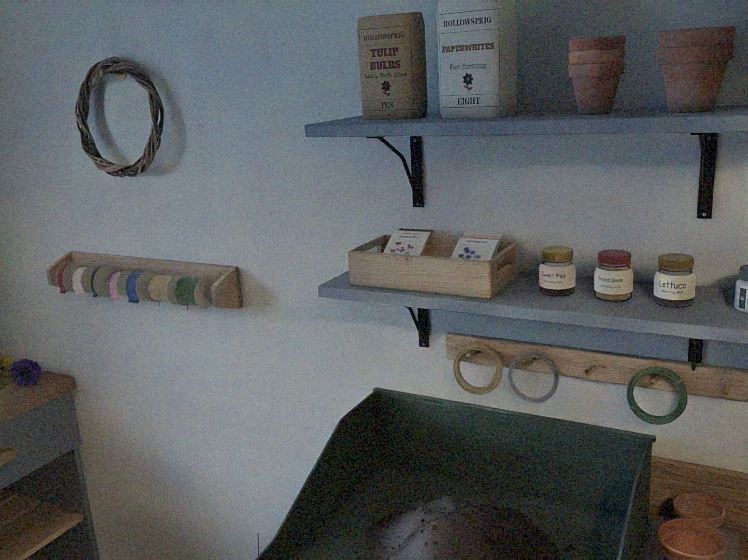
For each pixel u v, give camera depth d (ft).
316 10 5.110
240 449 6.669
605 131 3.711
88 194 6.726
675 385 4.547
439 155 4.960
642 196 4.403
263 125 5.586
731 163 4.125
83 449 7.832
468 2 4.106
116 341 7.095
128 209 6.529
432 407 5.277
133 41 5.979
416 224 5.186
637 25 4.166
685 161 4.237
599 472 4.786
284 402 6.252
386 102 4.523
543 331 4.942
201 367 6.625
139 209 6.463
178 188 6.176
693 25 4.032
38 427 7.301
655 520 4.763
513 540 4.372
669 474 4.713
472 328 5.195
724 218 4.219
